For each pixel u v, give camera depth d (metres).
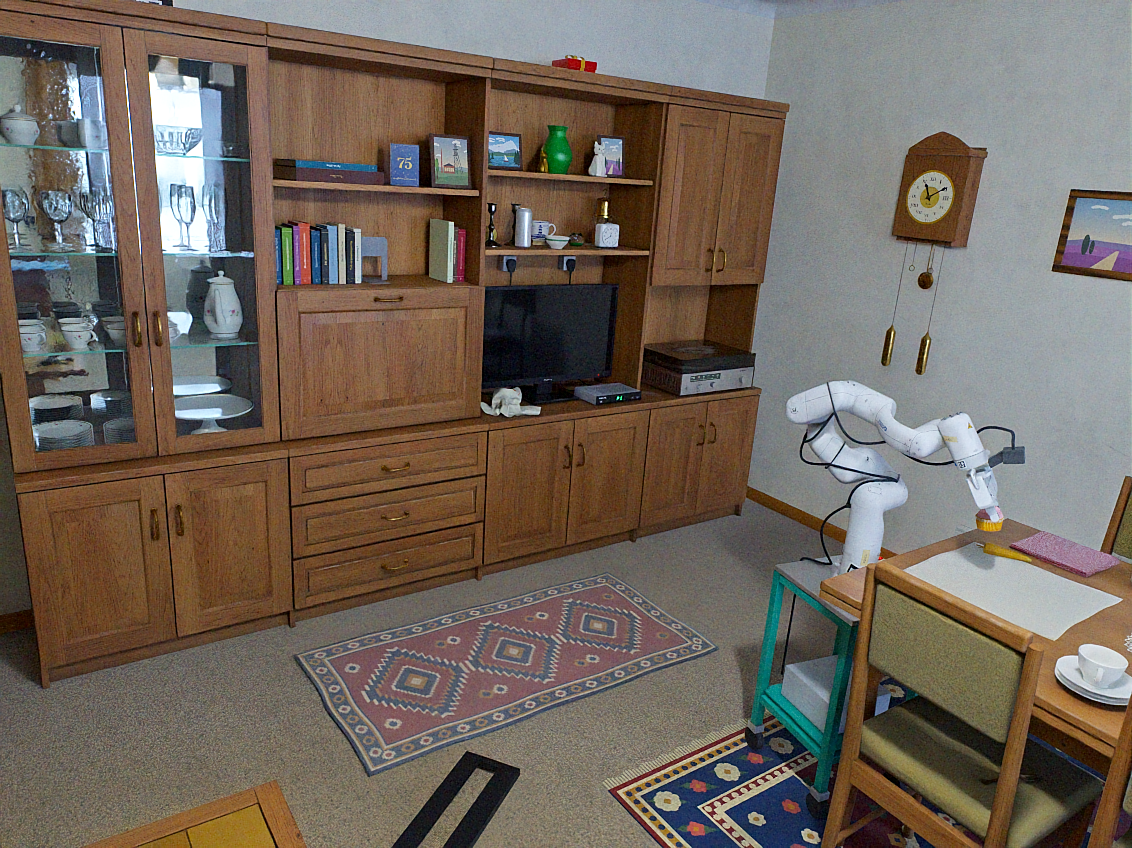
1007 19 3.224
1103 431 3.106
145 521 2.648
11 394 2.409
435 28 3.196
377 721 2.577
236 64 2.505
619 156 3.574
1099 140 3.006
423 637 3.053
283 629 3.059
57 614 2.576
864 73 3.765
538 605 3.335
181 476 2.672
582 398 3.719
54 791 2.224
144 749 2.402
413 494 3.189
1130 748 1.386
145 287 2.531
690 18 3.860
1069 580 2.144
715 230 3.808
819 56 3.954
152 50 2.370
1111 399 3.071
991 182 3.346
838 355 4.058
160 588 2.735
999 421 3.430
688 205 3.675
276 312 2.786
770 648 2.464
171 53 2.398
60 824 2.119
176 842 1.442
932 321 3.627
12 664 2.748
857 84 3.801
